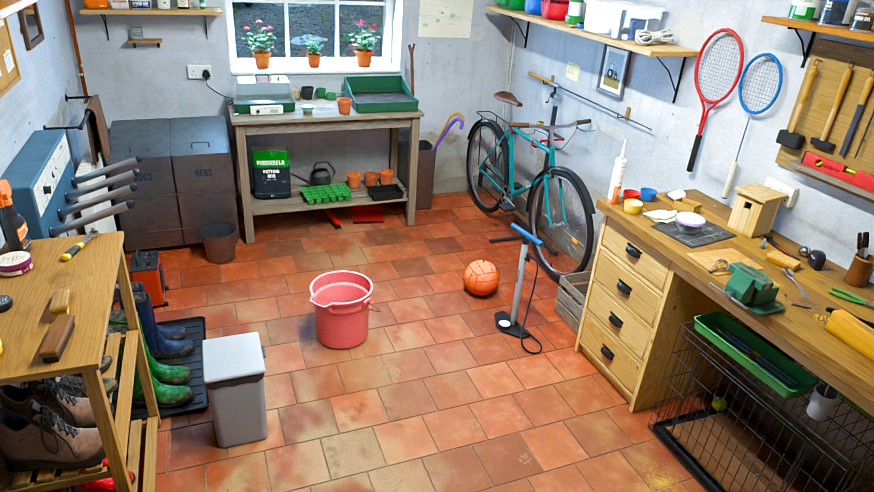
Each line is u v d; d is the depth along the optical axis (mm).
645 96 3189
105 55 3551
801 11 2147
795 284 2095
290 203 4016
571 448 2483
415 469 2332
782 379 2060
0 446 1657
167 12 3379
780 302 1976
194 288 3386
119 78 3637
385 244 4030
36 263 1815
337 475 2281
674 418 2652
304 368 2830
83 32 3453
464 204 4724
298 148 4277
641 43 2793
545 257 4009
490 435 2521
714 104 2703
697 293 2459
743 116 2613
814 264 2201
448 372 2875
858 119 2103
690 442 2476
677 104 2974
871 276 2158
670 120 3032
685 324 2530
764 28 2457
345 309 2845
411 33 4190
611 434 2569
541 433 2550
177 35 3648
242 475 2249
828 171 2212
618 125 3429
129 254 3679
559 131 4017
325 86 4143
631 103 3299
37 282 1722
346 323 2901
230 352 2317
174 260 3650
